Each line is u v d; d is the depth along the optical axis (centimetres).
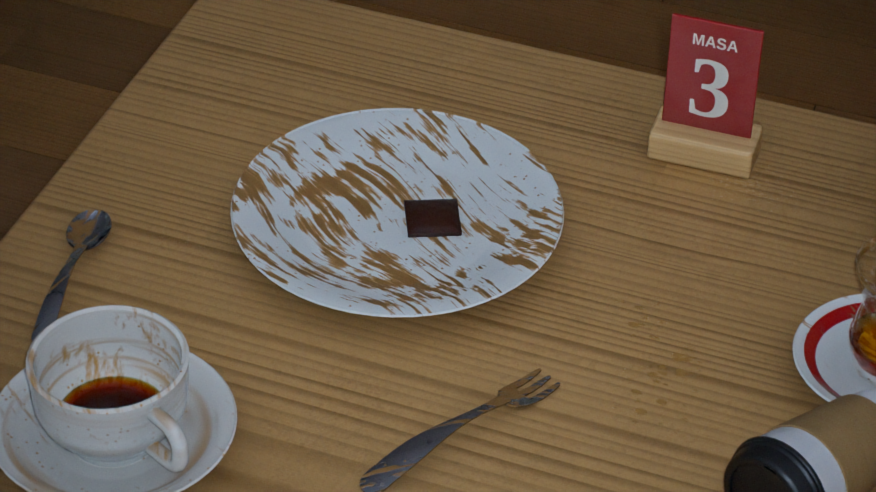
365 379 144.7
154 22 305.5
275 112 165.3
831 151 163.5
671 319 149.7
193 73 168.6
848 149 163.7
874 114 294.2
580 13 309.5
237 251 153.7
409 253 152.8
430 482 138.1
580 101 167.2
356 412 142.5
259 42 171.7
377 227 154.7
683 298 151.2
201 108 165.4
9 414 139.3
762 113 166.6
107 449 134.1
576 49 303.3
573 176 160.6
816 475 130.9
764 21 309.2
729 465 133.5
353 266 151.7
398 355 146.4
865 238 156.3
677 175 161.0
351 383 144.4
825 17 310.3
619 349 147.4
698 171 161.4
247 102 166.1
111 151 161.4
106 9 307.5
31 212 156.2
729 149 159.8
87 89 294.0
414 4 310.2
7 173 280.8
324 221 155.1
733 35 156.3
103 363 140.7
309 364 145.6
